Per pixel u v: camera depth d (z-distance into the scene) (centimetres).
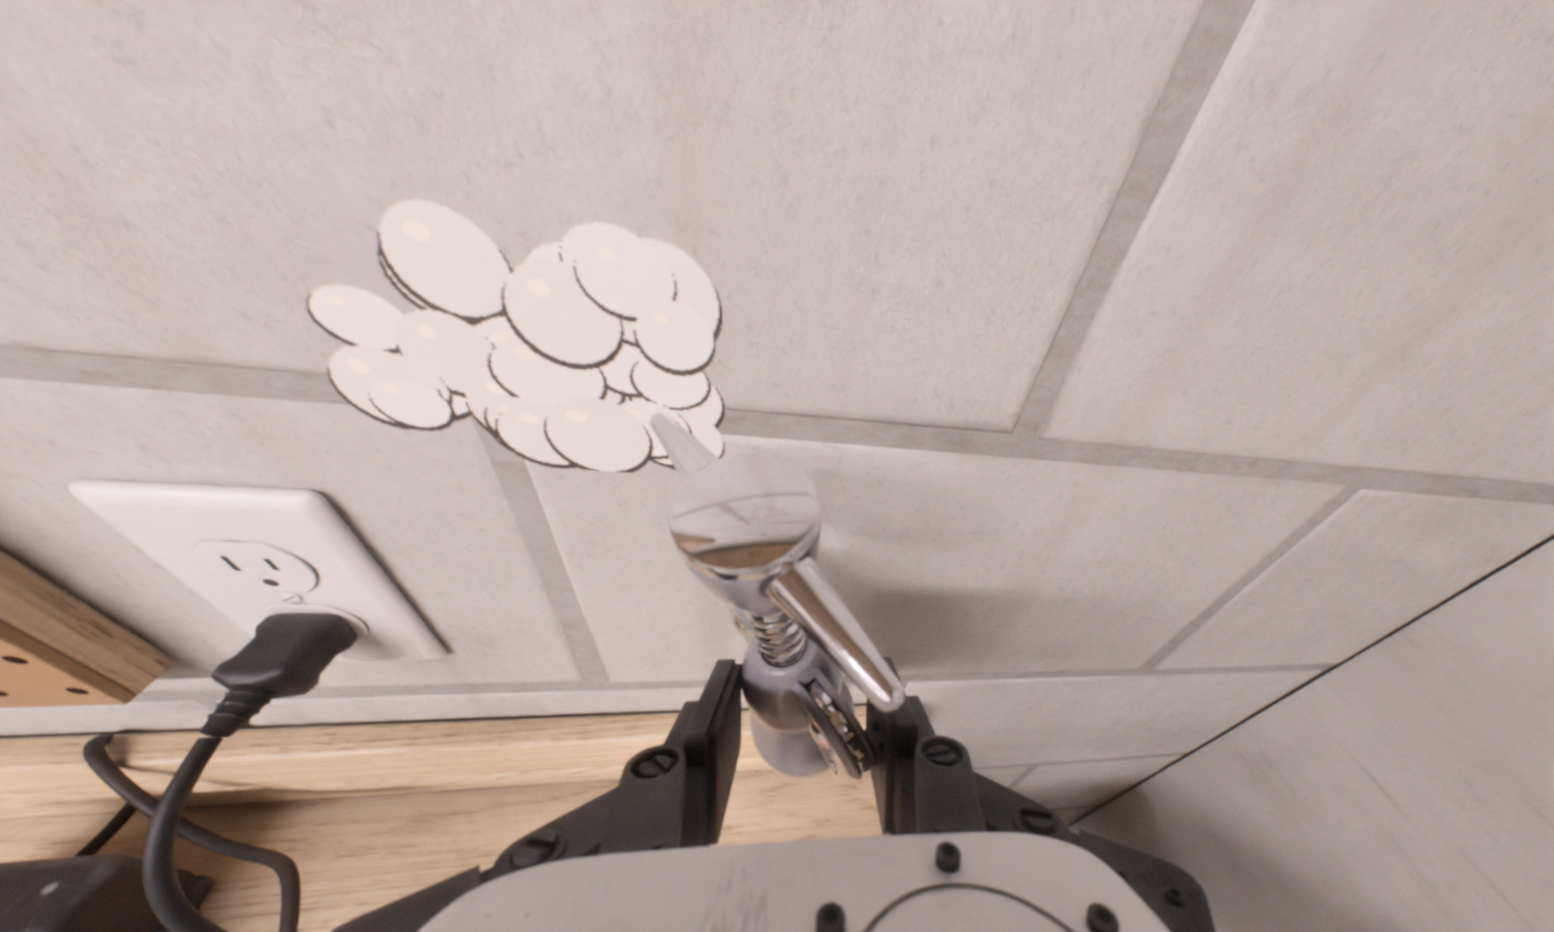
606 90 10.4
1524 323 17.6
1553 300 17.1
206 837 23.5
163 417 14.2
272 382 13.9
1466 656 32.2
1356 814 37.6
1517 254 15.7
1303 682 41.6
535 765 29.3
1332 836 39.1
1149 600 28.4
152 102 9.7
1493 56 11.9
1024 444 19.0
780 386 15.8
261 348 13.1
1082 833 8.8
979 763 45.6
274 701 25.0
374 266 12.1
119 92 9.5
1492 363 18.8
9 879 20.2
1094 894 6.0
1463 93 12.3
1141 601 28.4
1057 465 19.9
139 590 18.7
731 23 9.9
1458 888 32.0
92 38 9.0
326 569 18.1
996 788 9.6
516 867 7.4
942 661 30.5
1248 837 45.6
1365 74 11.8
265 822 27.8
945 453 18.8
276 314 12.6
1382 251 15.0
